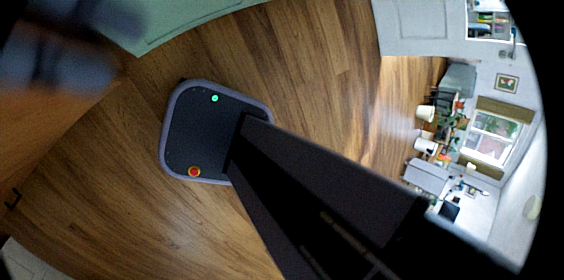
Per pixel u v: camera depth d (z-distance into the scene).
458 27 0.524
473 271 0.066
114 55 0.480
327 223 0.221
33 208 0.427
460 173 3.338
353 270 0.167
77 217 0.587
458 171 3.558
